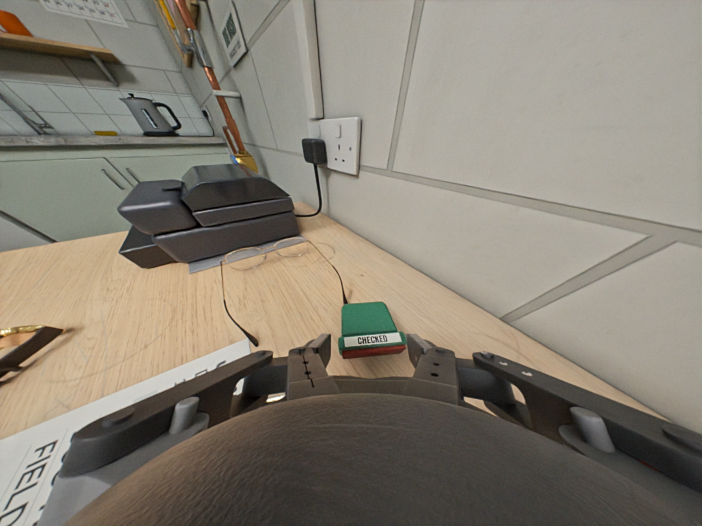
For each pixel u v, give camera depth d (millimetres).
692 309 105
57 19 919
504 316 202
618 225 112
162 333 186
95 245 325
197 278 256
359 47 186
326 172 357
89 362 162
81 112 1119
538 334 182
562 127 111
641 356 131
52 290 234
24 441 120
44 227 1000
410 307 218
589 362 159
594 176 110
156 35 1088
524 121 122
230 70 499
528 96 115
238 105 593
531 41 105
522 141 127
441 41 135
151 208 209
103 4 951
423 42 143
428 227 226
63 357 166
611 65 90
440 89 149
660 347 122
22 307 211
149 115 1030
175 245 247
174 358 166
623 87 90
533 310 175
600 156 105
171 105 1286
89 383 149
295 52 263
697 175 87
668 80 82
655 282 111
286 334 187
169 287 241
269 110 426
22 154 830
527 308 179
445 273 240
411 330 193
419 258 266
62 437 122
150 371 157
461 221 189
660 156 91
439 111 157
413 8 138
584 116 103
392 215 267
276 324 197
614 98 94
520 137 127
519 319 190
